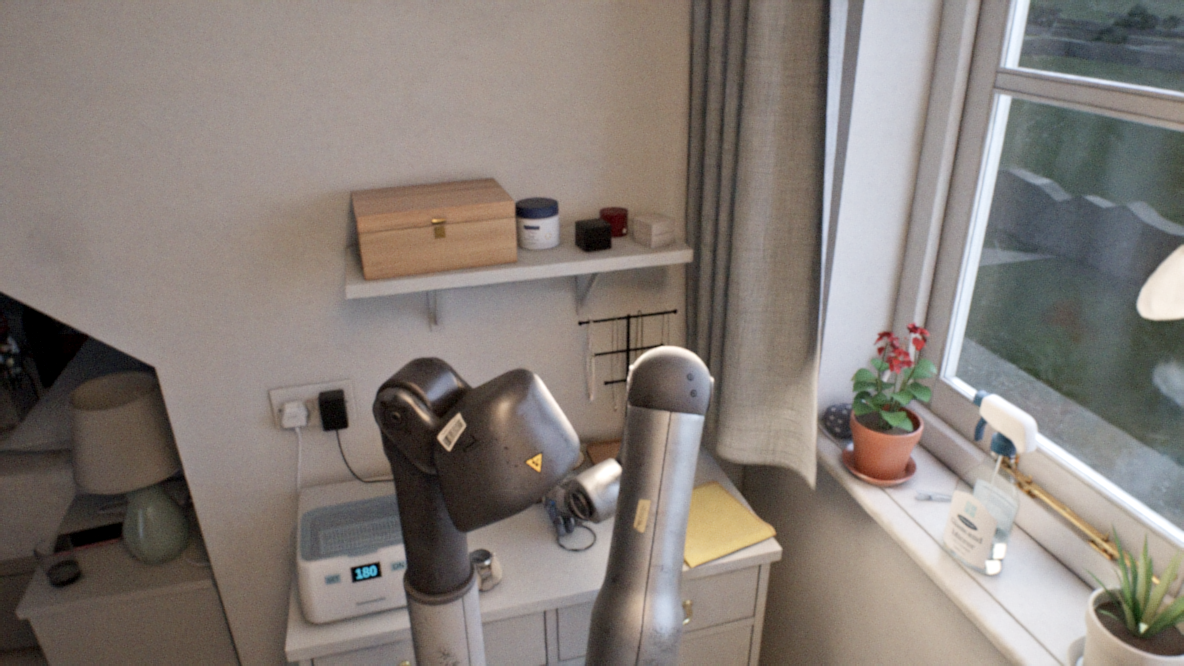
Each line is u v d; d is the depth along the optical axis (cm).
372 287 116.0
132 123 115.8
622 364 157.2
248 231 127.0
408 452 47.6
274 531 151.1
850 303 135.4
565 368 154.0
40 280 121.1
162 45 112.8
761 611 136.9
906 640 123.0
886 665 129.4
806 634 156.8
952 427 131.3
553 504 129.9
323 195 128.0
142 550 165.5
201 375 134.6
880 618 129.7
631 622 80.2
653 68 134.4
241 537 149.7
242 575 153.2
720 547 128.7
